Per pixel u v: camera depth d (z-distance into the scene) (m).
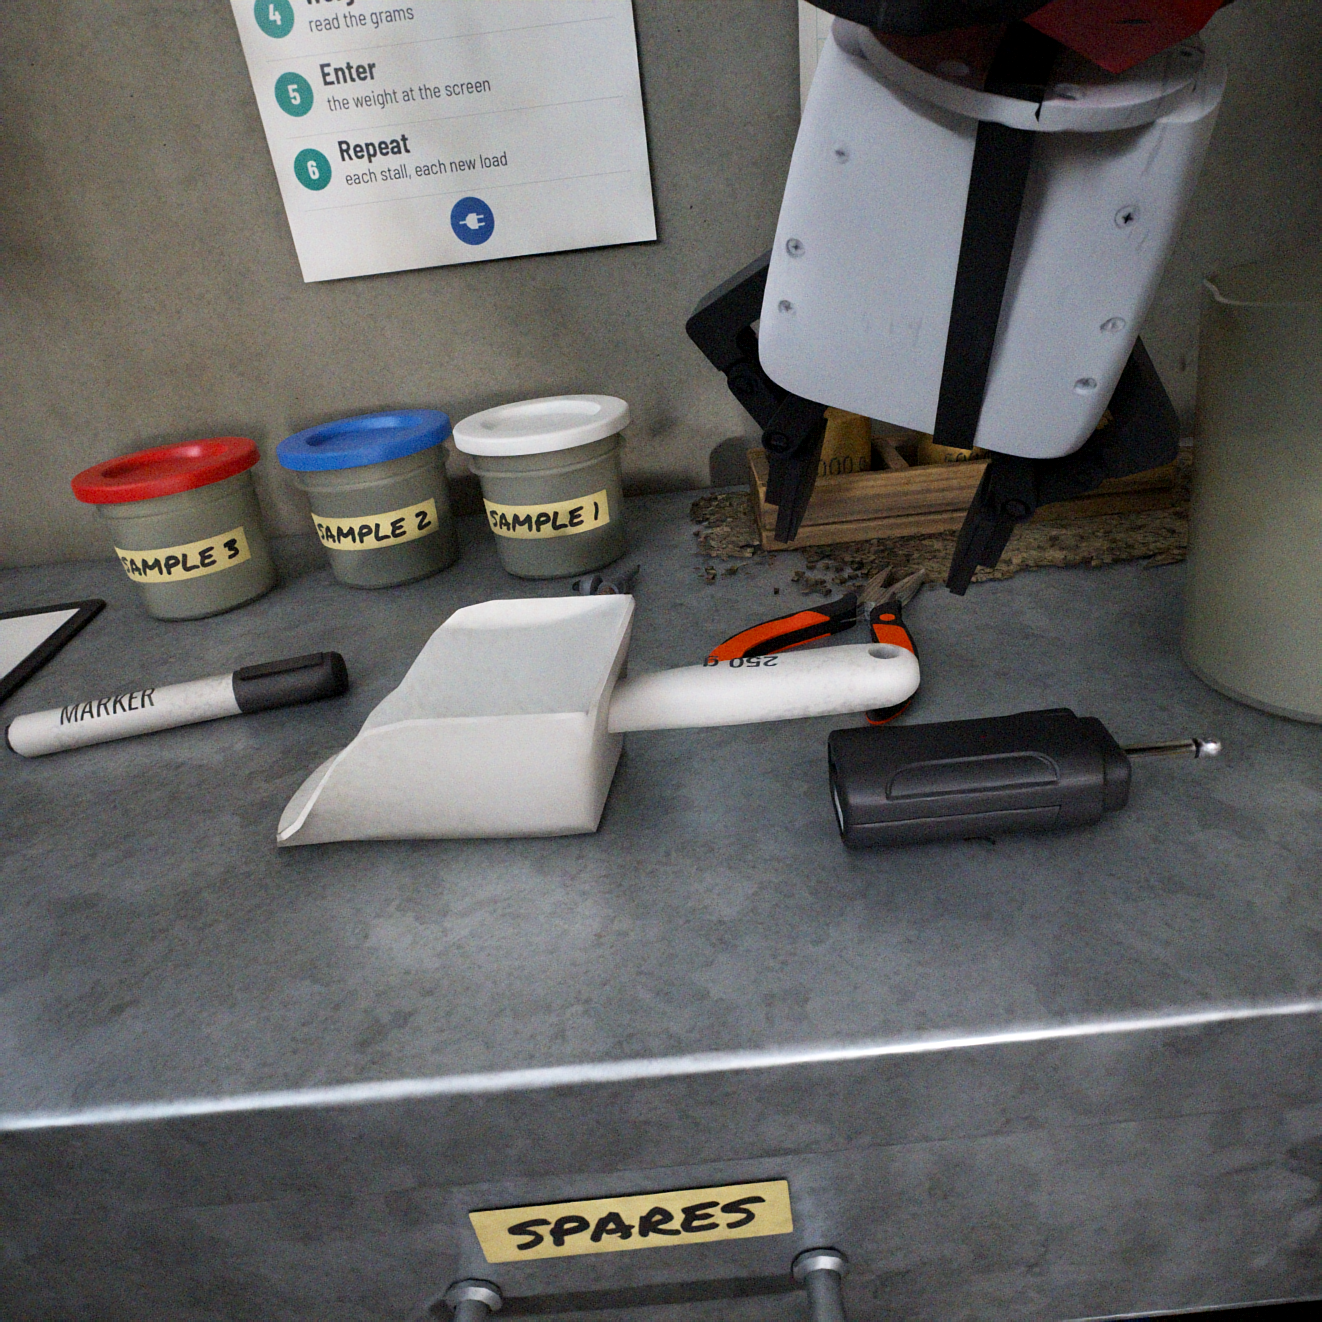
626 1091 0.218
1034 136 0.185
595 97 0.499
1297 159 0.527
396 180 0.515
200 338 0.555
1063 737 0.266
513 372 0.571
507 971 0.247
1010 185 0.196
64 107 0.496
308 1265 0.279
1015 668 0.359
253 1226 0.269
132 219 0.523
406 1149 0.226
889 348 0.250
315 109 0.497
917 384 0.257
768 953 0.243
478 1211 0.268
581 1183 0.263
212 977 0.256
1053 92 0.182
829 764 0.282
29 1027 0.246
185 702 0.380
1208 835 0.264
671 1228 0.273
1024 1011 0.218
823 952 0.241
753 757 0.324
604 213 0.525
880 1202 0.272
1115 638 0.372
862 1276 0.291
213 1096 0.220
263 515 0.608
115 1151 0.224
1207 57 0.205
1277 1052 0.219
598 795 0.290
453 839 0.300
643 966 0.243
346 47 0.485
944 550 0.467
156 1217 0.265
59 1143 0.222
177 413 0.575
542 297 0.551
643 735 0.344
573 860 0.285
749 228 0.536
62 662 0.464
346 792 0.280
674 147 0.515
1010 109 0.182
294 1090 0.220
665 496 0.598
